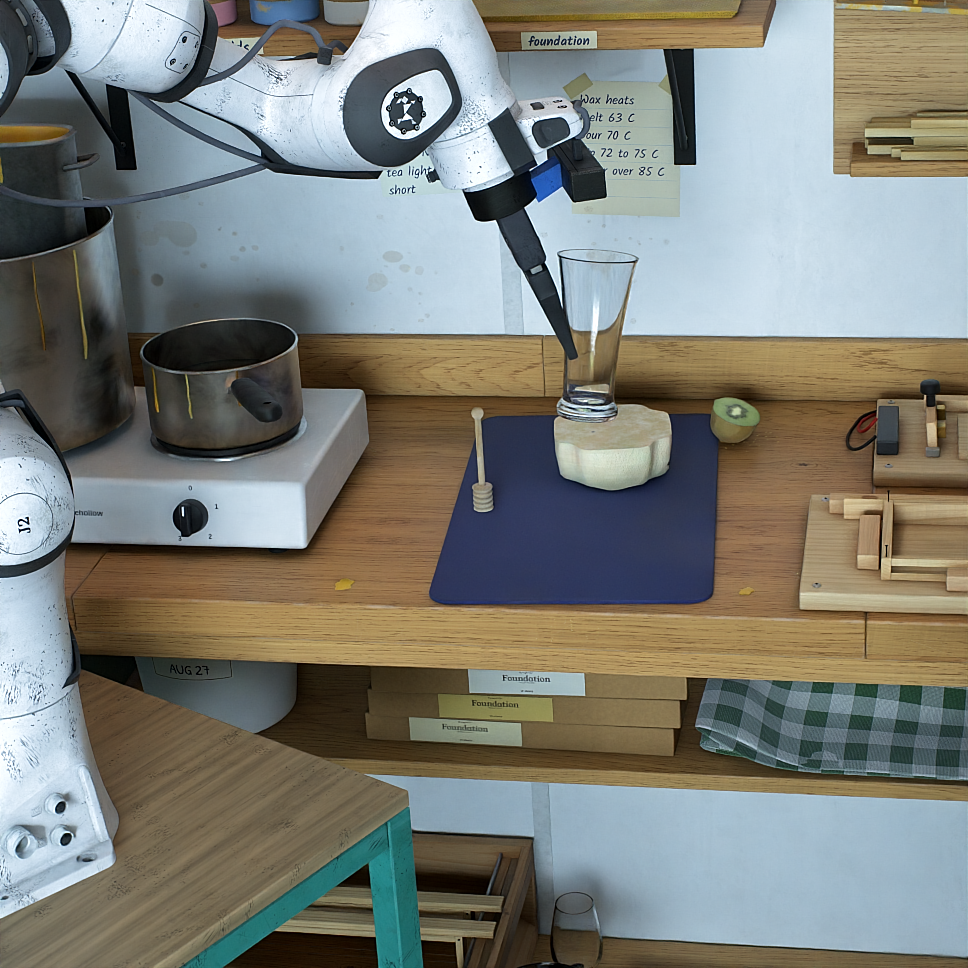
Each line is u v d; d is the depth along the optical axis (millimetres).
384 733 2475
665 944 2757
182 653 2150
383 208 2440
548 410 2438
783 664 2031
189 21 1630
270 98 1820
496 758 2428
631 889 2749
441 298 2471
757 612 1954
